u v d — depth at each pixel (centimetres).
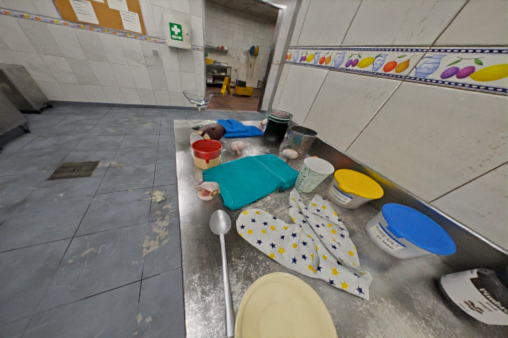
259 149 63.2
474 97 28.5
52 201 113.5
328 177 53.6
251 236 30.9
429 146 34.7
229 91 523.1
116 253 92.3
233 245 29.3
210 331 19.8
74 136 186.5
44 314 68.8
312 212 38.0
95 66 236.9
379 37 40.1
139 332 68.6
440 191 34.1
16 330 64.1
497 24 25.6
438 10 30.9
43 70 221.9
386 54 39.3
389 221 30.7
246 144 65.2
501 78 25.9
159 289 81.6
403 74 36.9
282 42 300.3
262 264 27.3
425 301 26.3
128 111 276.1
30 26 192.2
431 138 34.2
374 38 41.1
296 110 72.6
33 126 191.2
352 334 21.5
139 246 97.3
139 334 68.1
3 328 64.1
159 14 221.0
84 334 65.9
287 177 46.5
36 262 83.3
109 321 69.9
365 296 24.6
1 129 147.6
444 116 32.1
